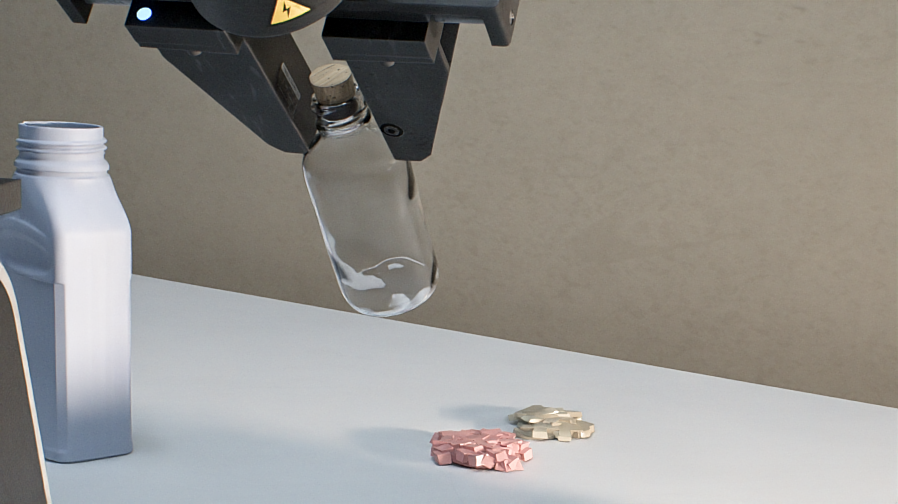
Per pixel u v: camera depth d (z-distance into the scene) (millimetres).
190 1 510
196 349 1090
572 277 1254
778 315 1180
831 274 1155
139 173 1438
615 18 1197
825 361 1169
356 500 786
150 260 1451
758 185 1168
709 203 1189
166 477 803
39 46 1464
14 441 206
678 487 844
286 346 1117
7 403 202
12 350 203
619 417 983
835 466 905
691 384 1085
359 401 979
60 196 793
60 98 1464
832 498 843
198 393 972
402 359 1102
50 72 1464
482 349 1151
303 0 484
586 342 1259
